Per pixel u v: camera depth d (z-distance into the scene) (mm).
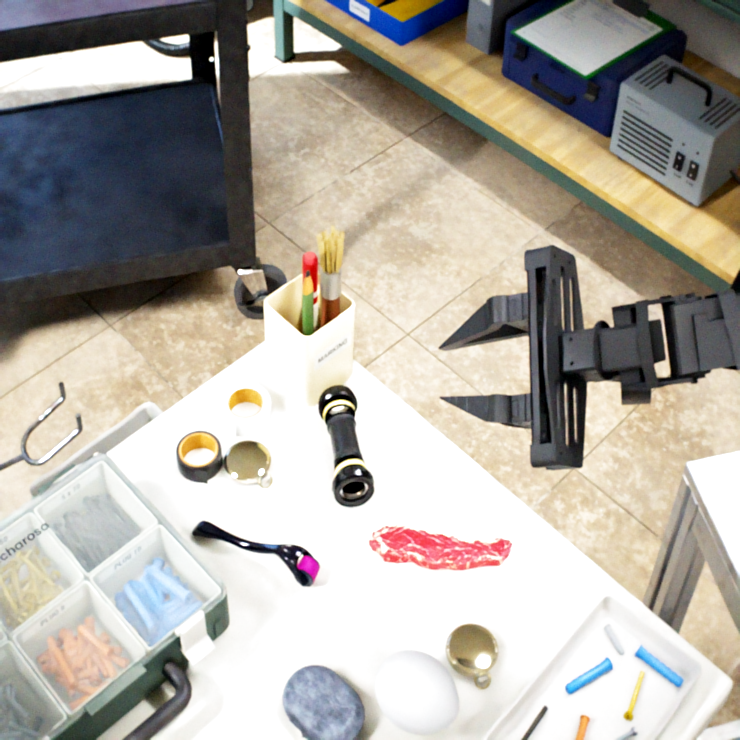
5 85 2951
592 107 2487
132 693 982
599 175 2410
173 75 2988
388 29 2725
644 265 2537
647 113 2318
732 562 1117
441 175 2728
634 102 2331
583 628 1054
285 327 1189
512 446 2183
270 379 1266
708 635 1915
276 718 1000
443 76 2641
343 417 1182
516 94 2601
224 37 1933
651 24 2571
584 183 2410
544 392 858
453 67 2668
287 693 995
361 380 1269
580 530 2057
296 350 1193
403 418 1234
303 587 1091
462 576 1103
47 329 2356
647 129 2338
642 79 2347
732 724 1651
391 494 1167
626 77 2424
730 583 1130
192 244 2236
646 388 890
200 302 2419
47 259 2200
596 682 1025
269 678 1026
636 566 2007
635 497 2108
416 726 958
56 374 2273
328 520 1143
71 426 2185
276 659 1039
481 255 2541
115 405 2224
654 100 2297
